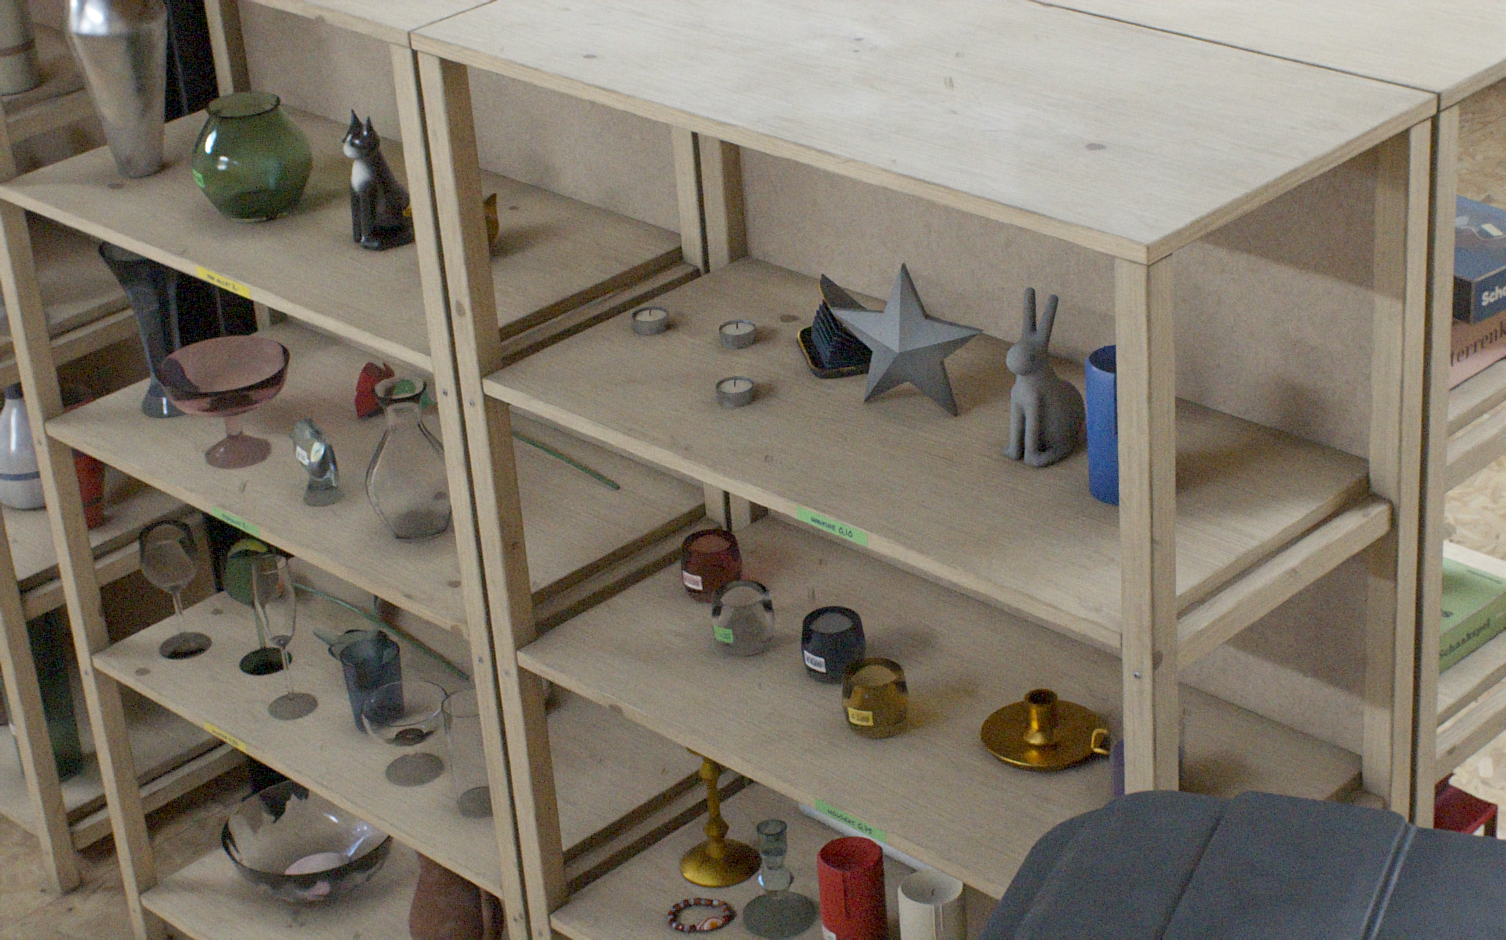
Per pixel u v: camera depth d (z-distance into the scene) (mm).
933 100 2582
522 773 3210
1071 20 2746
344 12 2914
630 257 3238
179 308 4052
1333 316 2672
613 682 3060
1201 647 2500
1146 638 2436
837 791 2852
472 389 3003
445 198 2913
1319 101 2516
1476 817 3103
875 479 2732
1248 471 2697
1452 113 2545
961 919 3054
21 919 4180
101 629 3871
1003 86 2601
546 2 2898
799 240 3153
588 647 3127
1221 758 2858
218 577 4231
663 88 2656
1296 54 2623
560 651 3124
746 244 3219
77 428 3692
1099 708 2953
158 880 4243
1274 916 1998
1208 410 2812
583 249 3267
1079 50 2671
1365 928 1984
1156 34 2695
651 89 2655
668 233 3292
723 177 3164
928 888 3076
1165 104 2535
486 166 3504
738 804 3454
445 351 3013
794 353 2989
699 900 3277
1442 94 2519
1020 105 2556
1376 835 2096
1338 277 2651
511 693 3166
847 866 3121
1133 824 2152
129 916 4168
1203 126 2483
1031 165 2431
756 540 3313
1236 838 2098
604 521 3377
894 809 2818
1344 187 2608
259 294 3233
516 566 3099
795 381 2930
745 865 3324
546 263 3239
